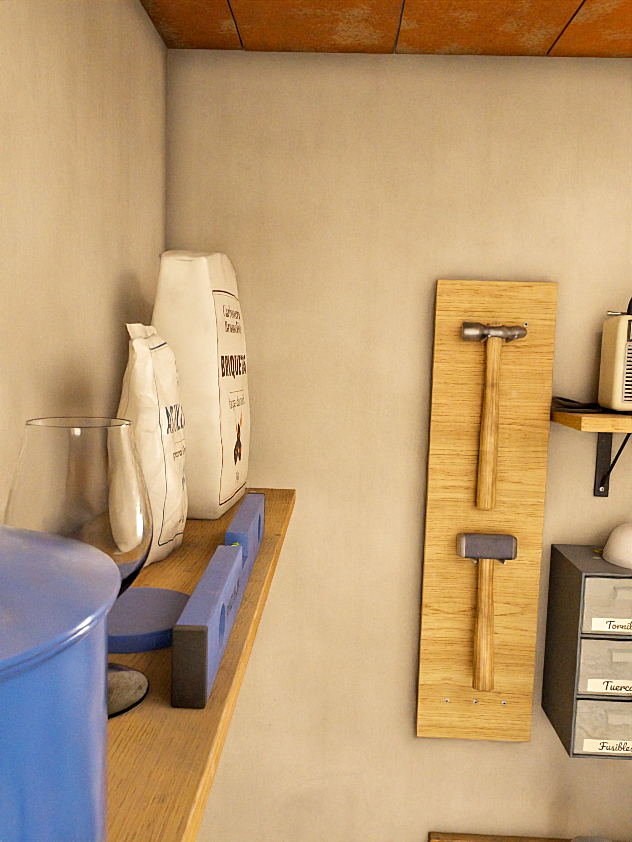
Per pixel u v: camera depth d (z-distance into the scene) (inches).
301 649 53.31
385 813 54.34
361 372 51.21
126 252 41.70
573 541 51.90
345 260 50.49
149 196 46.20
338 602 52.88
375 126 49.55
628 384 45.52
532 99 49.06
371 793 54.22
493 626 49.27
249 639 23.57
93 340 36.62
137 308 44.32
